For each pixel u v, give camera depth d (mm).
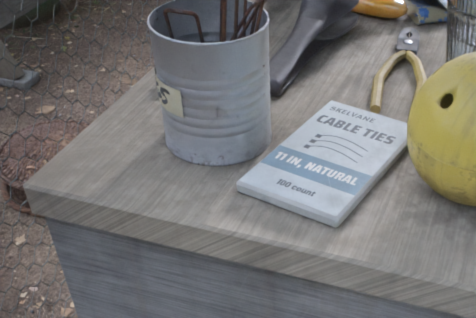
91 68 2443
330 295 561
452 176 510
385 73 718
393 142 613
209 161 596
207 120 568
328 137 617
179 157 605
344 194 553
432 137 504
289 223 542
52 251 1706
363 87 714
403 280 508
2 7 2339
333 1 758
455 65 507
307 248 520
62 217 583
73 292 676
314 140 612
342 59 762
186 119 571
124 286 642
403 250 521
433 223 547
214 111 562
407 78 732
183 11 498
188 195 566
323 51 776
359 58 765
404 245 526
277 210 554
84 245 619
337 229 538
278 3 877
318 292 564
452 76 499
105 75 2407
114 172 588
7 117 2178
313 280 538
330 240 528
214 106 558
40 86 2335
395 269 506
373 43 795
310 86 713
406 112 678
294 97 695
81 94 2301
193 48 523
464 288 495
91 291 665
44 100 2264
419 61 739
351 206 547
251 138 595
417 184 587
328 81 722
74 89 2325
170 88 556
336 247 522
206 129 574
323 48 782
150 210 550
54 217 587
